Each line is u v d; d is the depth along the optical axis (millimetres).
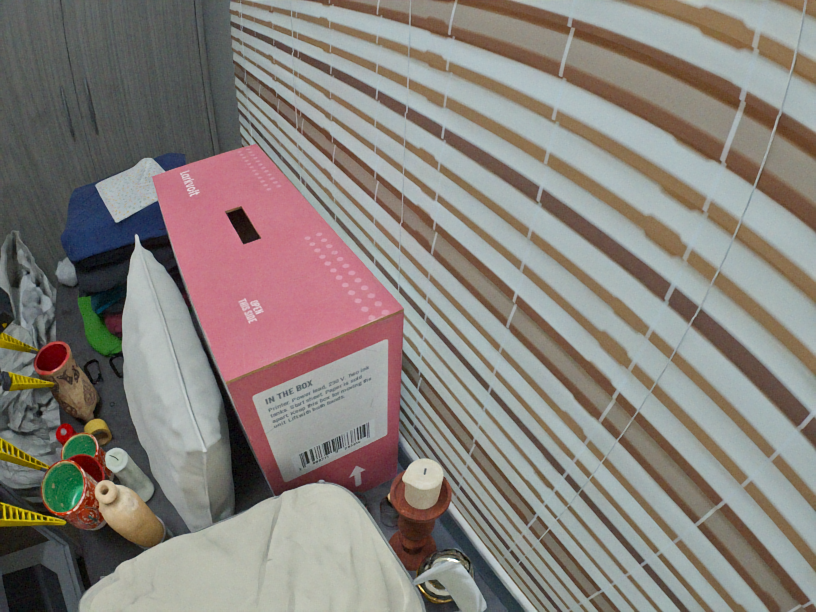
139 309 711
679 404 267
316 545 456
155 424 618
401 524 583
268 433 522
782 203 172
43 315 1099
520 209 351
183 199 682
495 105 334
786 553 196
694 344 247
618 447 334
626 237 273
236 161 772
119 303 955
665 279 254
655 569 319
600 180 274
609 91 239
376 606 409
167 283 758
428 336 562
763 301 196
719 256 215
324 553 450
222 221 635
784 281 183
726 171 196
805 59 129
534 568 509
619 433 327
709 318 232
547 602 512
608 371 322
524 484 479
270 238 606
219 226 627
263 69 781
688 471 270
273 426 519
